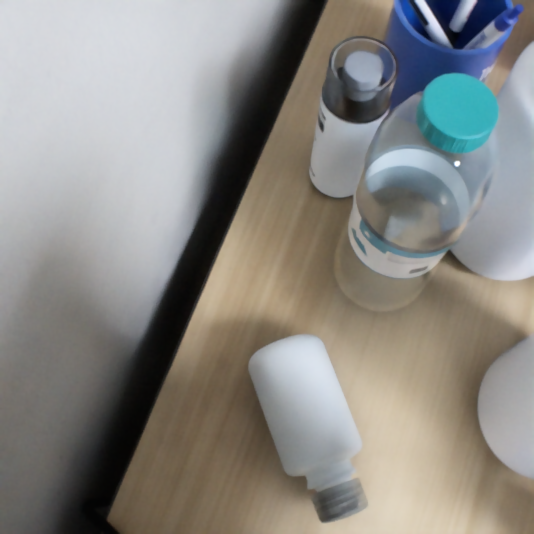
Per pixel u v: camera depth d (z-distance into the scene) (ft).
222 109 1.559
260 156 1.637
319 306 1.503
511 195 1.175
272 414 1.296
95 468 1.551
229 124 1.680
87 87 0.847
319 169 1.508
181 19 1.086
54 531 1.385
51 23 0.705
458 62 1.402
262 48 1.734
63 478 1.326
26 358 0.953
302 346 1.310
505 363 1.266
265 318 1.493
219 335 1.479
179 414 1.417
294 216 1.580
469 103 0.906
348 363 1.458
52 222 0.888
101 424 1.475
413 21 1.640
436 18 1.636
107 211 1.074
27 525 1.197
